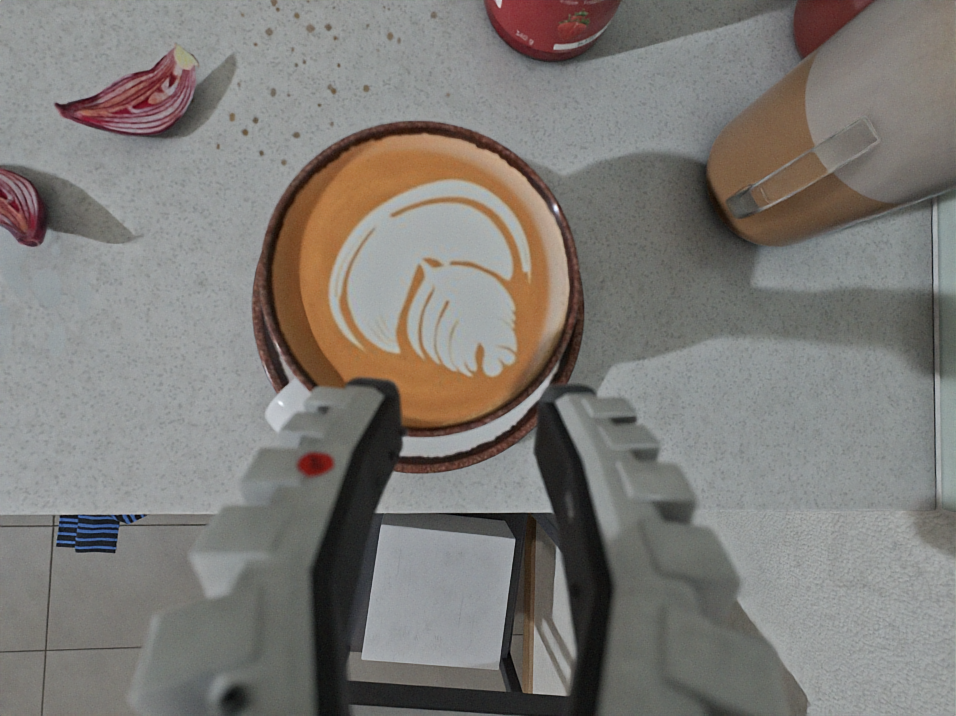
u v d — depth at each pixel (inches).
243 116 8.32
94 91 8.06
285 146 8.38
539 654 39.60
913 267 9.68
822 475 9.28
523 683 43.23
